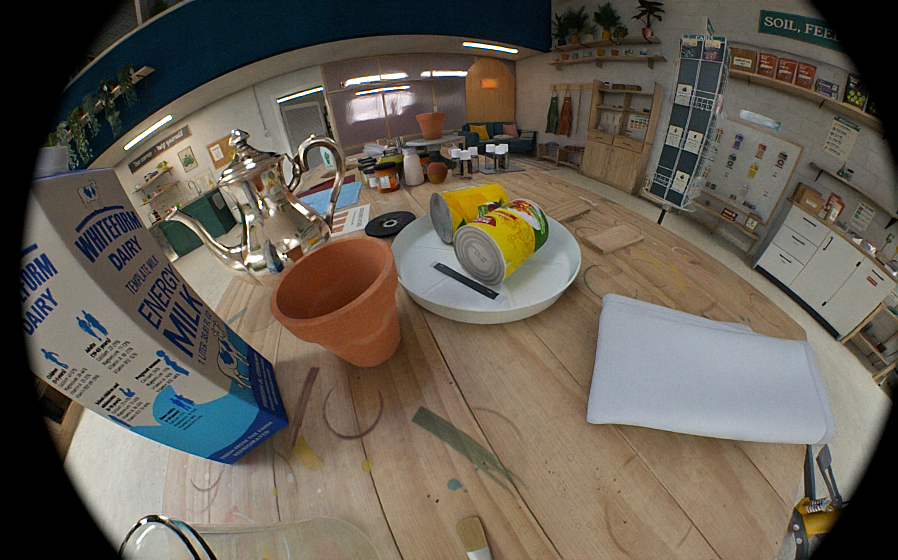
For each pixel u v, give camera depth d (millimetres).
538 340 195
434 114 596
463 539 77
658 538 54
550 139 4021
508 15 2151
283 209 198
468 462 120
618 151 2589
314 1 1135
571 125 3402
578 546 67
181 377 58
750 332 112
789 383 55
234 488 76
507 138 4102
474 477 112
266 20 1008
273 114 2453
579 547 66
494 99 4088
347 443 127
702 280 235
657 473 89
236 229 2819
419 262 291
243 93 1921
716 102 533
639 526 65
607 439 119
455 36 2295
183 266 2022
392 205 478
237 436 93
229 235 2647
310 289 164
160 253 68
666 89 1660
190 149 1827
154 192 1618
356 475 109
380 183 537
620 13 1431
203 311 101
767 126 787
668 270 258
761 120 819
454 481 110
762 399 63
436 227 325
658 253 292
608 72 2225
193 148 1866
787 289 923
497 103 4178
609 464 105
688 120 721
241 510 65
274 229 190
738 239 1593
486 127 4222
